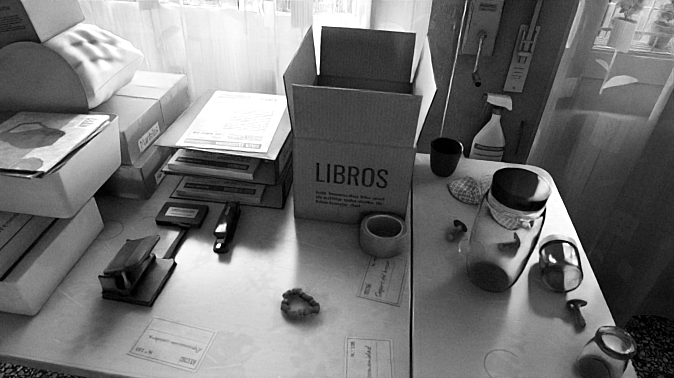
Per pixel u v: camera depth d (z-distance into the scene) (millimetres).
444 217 1096
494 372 766
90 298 852
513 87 1439
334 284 910
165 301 856
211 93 1253
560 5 1286
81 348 765
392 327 832
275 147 1037
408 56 1162
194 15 1222
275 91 1413
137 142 1059
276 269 935
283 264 948
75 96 914
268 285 900
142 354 762
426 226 1066
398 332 823
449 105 1511
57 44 935
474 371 766
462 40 1377
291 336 807
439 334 824
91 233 965
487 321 852
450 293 904
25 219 814
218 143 1037
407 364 771
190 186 1119
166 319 822
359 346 795
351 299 881
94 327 801
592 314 875
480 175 1251
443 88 1479
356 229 1047
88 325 803
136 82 1200
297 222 1057
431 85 894
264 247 986
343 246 999
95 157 858
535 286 929
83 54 960
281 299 873
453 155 1174
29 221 822
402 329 829
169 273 905
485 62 1411
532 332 836
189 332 802
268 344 791
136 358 756
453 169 1217
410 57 1162
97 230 986
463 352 795
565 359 791
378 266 954
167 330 803
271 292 886
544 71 1404
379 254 968
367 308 865
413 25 1189
